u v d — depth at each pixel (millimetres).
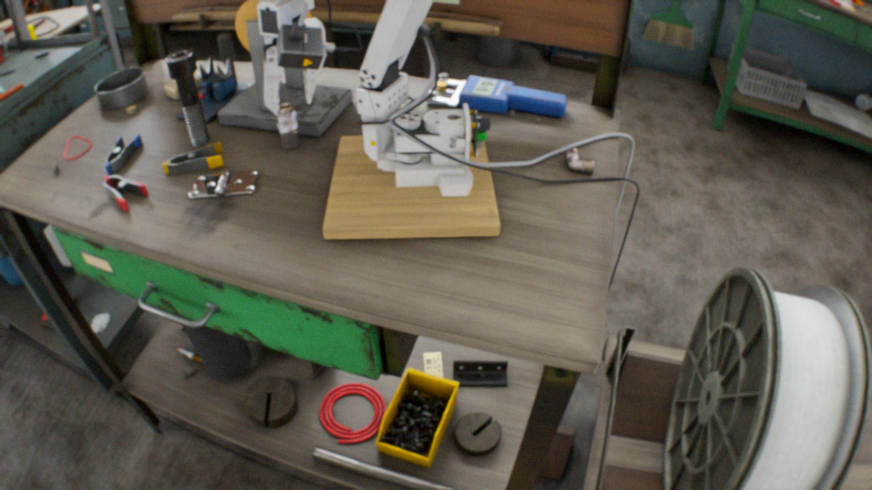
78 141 720
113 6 2698
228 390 1050
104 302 1255
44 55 937
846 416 565
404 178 578
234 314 570
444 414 949
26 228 734
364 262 522
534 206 586
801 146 2241
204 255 528
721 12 2374
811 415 580
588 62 2641
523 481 672
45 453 1078
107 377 1130
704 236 1734
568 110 750
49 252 1396
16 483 989
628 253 1673
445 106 752
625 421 1014
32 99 780
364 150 639
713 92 2610
